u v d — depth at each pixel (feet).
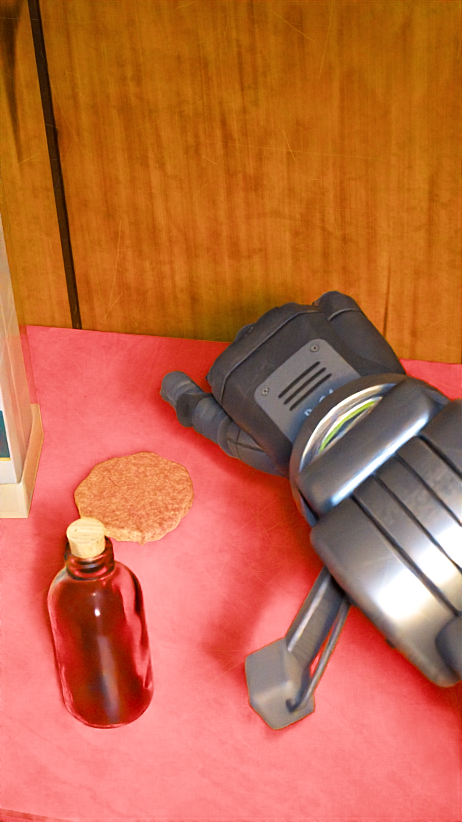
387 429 1.771
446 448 1.636
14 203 3.009
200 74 2.721
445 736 2.296
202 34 2.671
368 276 2.878
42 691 2.457
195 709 2.394
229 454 2.190
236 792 2.271
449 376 2.893
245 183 2.832
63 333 3.128
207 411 2.222
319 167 2.767
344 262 2.875
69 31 2.742
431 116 2.639
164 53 2.716
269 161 2.789
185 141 2.814
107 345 3.082
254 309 3.000
